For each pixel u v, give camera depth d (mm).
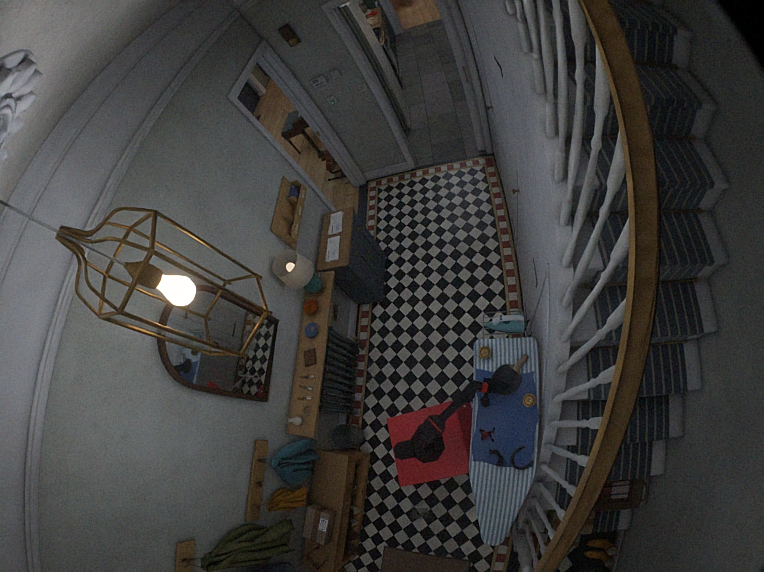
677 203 633
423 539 2063
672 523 666
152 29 1070
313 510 2056
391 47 3849
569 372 1135
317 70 2256
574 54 625
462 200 2843
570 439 1182
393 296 2943
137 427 1165
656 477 976
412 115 3593
